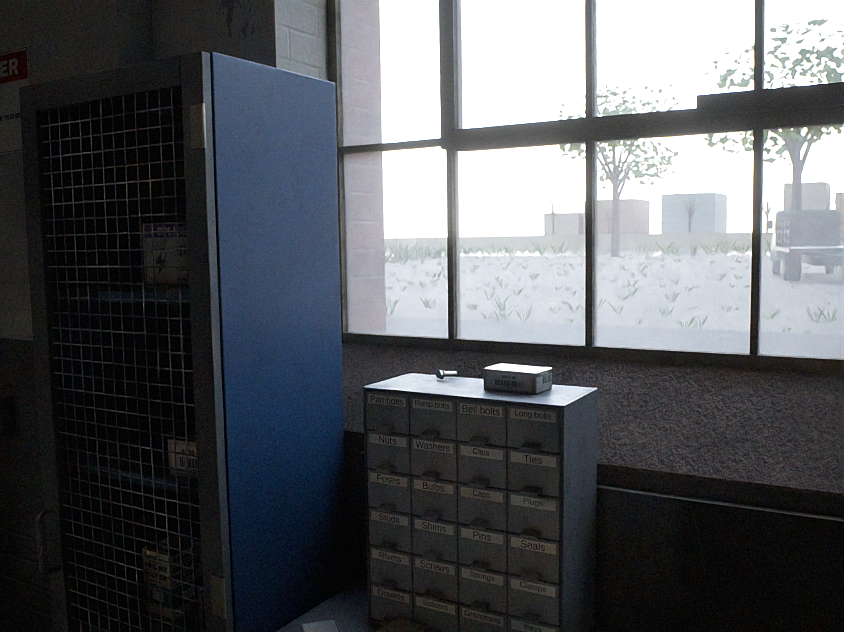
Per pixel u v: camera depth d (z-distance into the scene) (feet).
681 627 4.368
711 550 4.250
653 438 4.577
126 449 5.661
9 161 6.610
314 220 5.116
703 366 4.812
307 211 5.052
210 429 4.460
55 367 5.198
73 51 6.081
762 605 4.139
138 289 5.144
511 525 4.244
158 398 6.084
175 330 6.161
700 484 4.305
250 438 4.671
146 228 5.333
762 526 4.107
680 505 4.314
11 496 7.030
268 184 4.731
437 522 4.477
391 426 4.564
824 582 3.975
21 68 6.413
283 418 4.919
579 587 4.344
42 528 6.834
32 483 6.847
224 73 4.390
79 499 5.504
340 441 5.436
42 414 5.244
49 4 6.182
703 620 4.303
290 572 5.021
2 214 6.723
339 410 5.414
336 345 5.362
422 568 4.556
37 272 5.136
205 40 5.821
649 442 4.567
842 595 3.937
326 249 5.233
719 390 4.649
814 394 4.405
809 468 4.108
